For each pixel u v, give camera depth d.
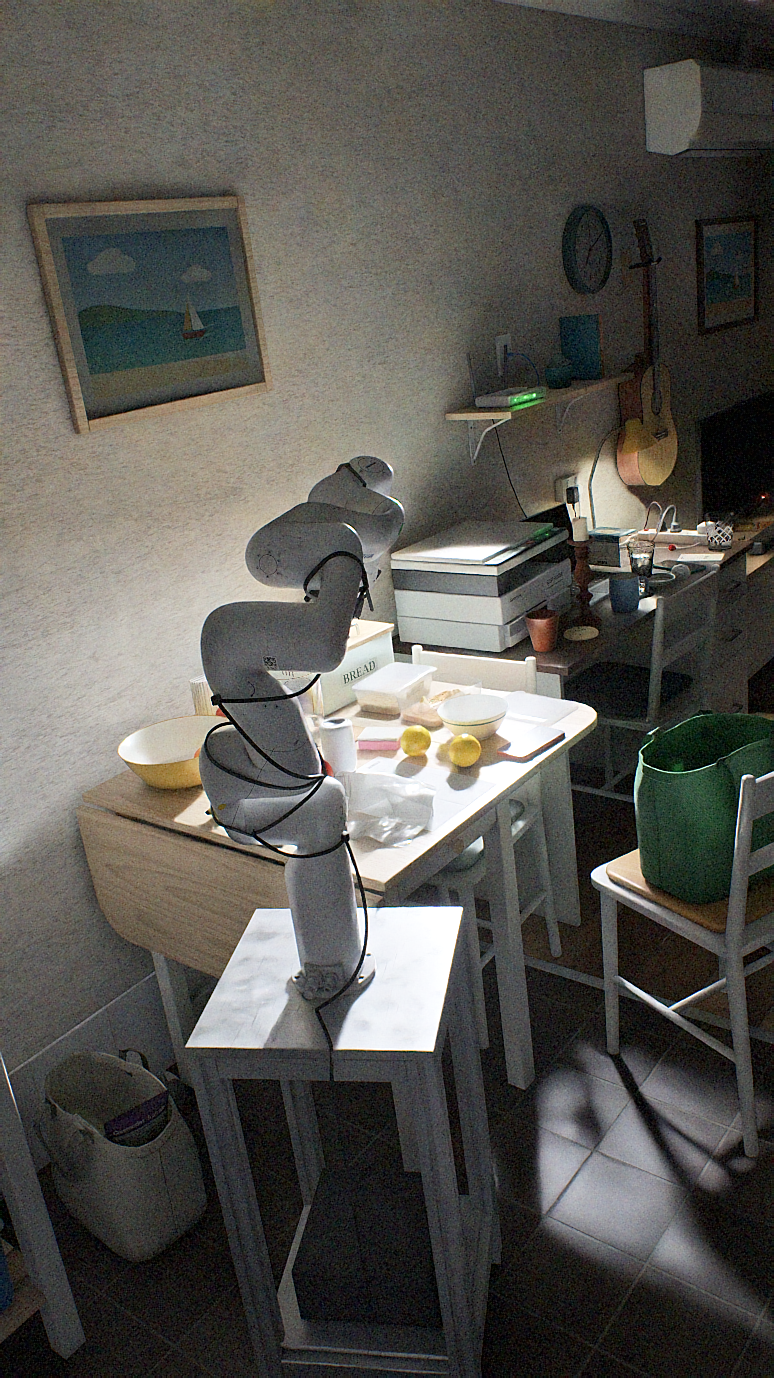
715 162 4.350
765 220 4.812
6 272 2.043
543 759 2.174
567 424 3.699
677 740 2.240
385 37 2.771
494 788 2.080
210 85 2.360
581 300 3.674
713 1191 2.077
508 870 2.217
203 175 2.374
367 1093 2.441
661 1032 2.510
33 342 2.104
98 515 2.268
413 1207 1.808
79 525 2.234
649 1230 2.013
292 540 1.356
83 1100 2.291
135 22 2.195
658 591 3.143
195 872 2.092
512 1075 2.395
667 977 2.693
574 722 2.326
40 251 2.073
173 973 2.430
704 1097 2.305
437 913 1.743
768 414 4.613
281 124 2.532
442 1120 1.478
